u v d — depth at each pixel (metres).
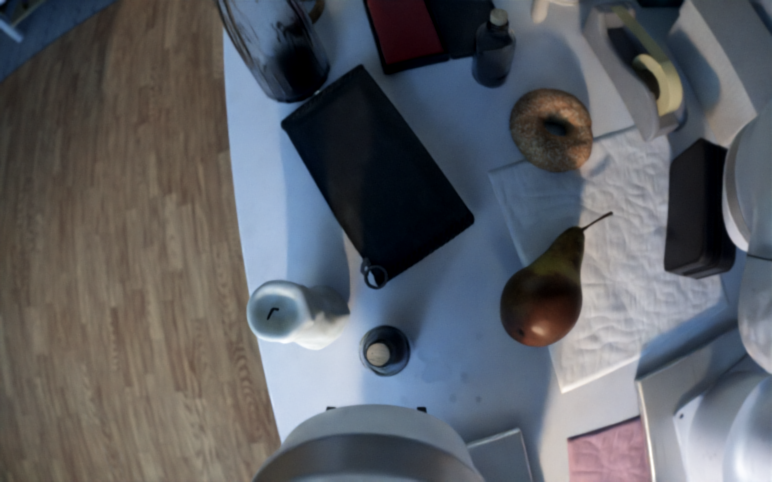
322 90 0.416
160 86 1.387
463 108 0.424
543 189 0.397
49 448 1.159
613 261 0.375
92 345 1.217
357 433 0.108
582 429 0.346
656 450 0.316
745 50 0.308
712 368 0.323
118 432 1.144
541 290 0.315
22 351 1.255
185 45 1.414
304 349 0.394
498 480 0.334
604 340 0.361
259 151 0.442
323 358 0.391
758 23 0.312
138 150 1.341
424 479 0.089
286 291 0.293
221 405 1.128
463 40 0.438
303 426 0.150
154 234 1.264
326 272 0.407
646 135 0.382
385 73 0.438
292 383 0.389
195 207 1.262
